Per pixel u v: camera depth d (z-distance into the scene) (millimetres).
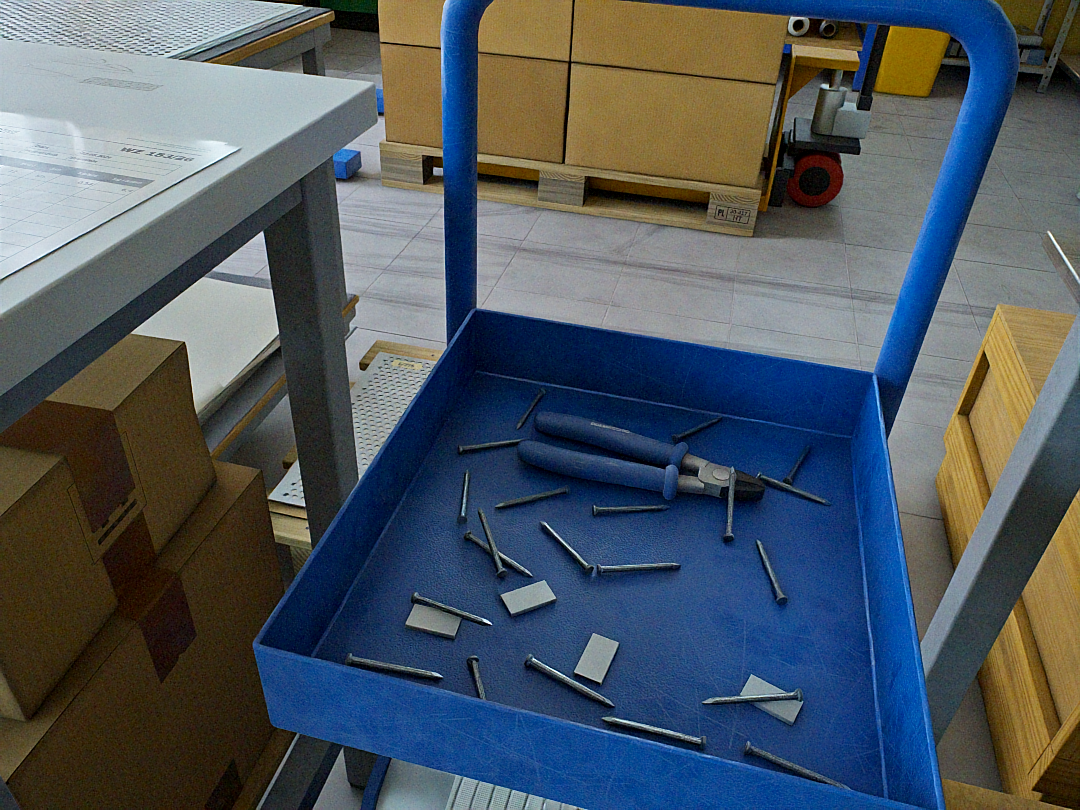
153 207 413
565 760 360
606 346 620
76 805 558
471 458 574
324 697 379
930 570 1429
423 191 2726
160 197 424
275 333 1535
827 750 404
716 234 2548
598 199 2678
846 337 2069
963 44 470
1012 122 3688
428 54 2486
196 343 1489
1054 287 2351
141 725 616
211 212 445
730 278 2307
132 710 602
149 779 639
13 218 394
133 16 1277
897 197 2873
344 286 1661
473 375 657
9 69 601
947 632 737
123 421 572
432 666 433
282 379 1468
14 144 475
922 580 1409
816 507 548
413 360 1671
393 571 486
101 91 567
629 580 488
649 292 2218
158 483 625
